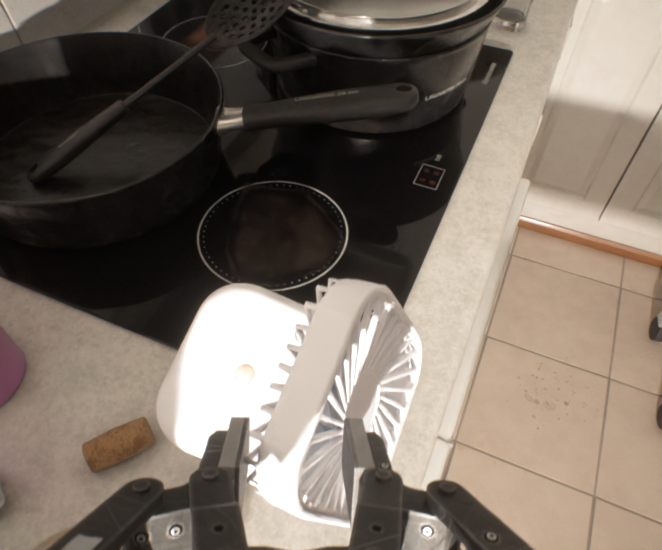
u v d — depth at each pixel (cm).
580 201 155.0
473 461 129.2
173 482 36.8
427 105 58.3
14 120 59.5
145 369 42.2
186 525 15.0
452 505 14.9
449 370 42.5
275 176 55.9
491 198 54.8
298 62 53.1
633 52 121.5
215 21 54.7
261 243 50.0
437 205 53.4
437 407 40.5
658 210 147.1
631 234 164.2
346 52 52.0
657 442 132.6
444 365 42.7
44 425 39.3
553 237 175.3
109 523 13.4
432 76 54.9
